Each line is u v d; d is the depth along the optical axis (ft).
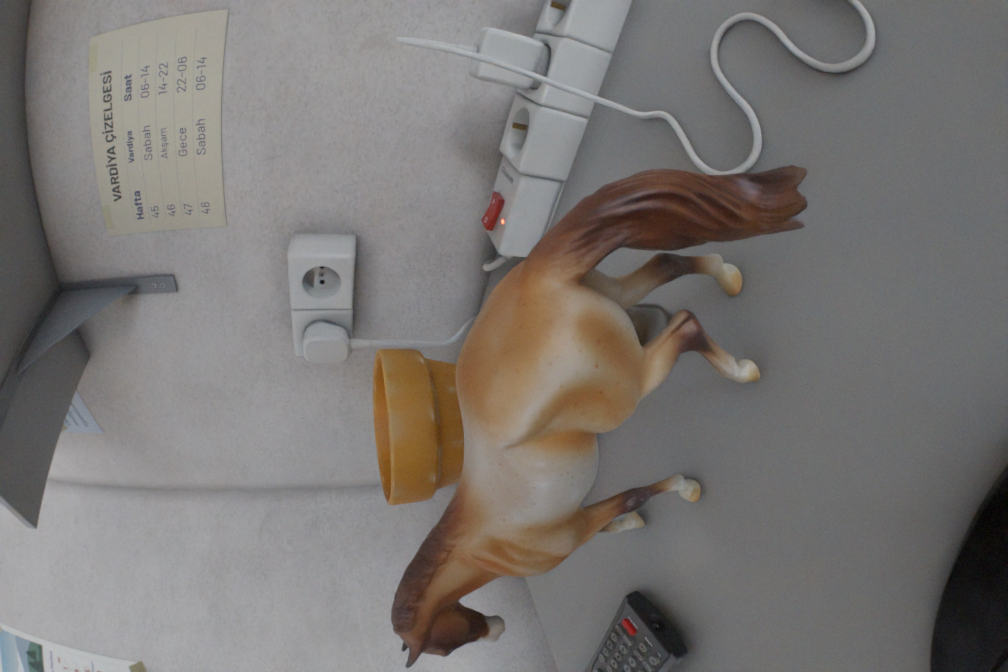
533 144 0.894
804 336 0.446
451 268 1.491
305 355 1.282
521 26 0.931
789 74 0.398
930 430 0.274
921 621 0.222
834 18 0.295
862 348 0.366
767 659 0.426
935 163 0.239
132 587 1.357
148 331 1.195
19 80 0.329
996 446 0.188
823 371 0.419
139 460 1.635
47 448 0.759
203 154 0.887
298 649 1.555
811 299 0.434
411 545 2.212
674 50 0.594
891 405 0.327
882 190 0.316
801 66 0.375
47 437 0.769
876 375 0.348
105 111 0.630
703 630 0.562
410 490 1.018
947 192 0.233
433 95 1.024
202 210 1.001
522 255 1.126
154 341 1.234
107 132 0.676
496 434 0.368
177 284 1.131
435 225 1.344
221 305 1.261
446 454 1.048
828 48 0.325
